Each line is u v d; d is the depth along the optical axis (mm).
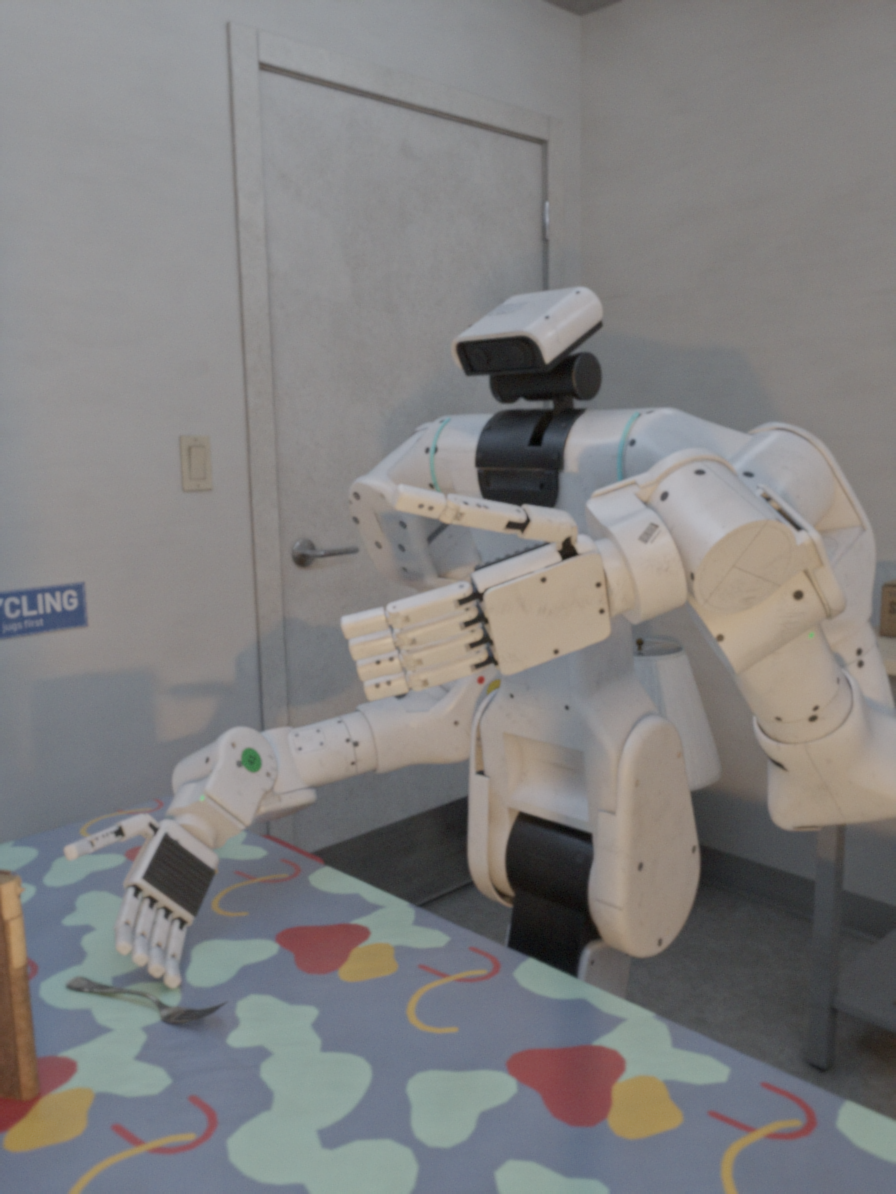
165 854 1044
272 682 2321
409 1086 822
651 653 2753
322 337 2341
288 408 2296
